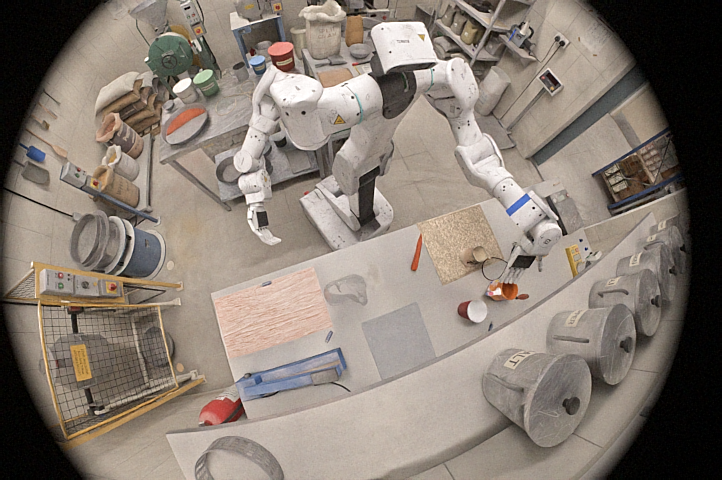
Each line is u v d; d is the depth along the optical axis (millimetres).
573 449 209
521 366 309
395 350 785
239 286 841
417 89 472
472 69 1907
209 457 342
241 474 336
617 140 2264
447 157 1993
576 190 1964
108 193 1398
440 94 539
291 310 821
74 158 1226
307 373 648
